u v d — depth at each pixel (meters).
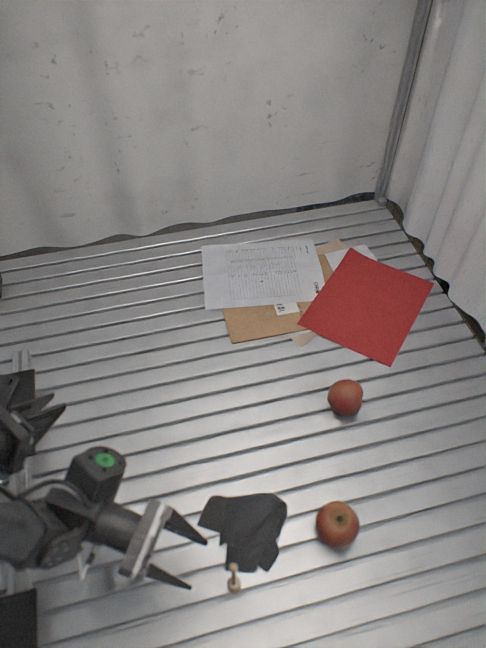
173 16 1.007
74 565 0.852
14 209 1.235
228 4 1.021
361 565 0.853
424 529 0.889
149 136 1.176
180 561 0.856
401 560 0.857
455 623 0.800
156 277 1.263
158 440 0.992
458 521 0.897
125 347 1.131
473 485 0.938
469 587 0.832
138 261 1.301
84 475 0.703
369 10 1.091
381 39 1.156
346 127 1.285
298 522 0.896
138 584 0.834
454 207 1.169
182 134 1.195
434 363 1.107
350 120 1.276
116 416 1.026
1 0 0.919
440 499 0.922
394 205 1.775
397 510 0.909
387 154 1.333
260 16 1.061
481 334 1.493
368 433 1.002
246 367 1.108
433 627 0.797
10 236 1.280
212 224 2.786
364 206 1.435
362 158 1.387
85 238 1.324
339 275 1.263
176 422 1.026
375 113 1.296
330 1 1.054
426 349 1.130
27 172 1.168
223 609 0.812
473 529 0.901
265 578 0.840
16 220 1.257
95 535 0.731
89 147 1.167
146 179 1.247
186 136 1.199
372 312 1.192
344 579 0.839
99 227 1.321
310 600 0.820
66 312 1.193
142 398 1.050
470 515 0.904
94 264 1.291
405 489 0.945
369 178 1.442
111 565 0.863
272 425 1.013
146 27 1.015
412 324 1.171
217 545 0.872
